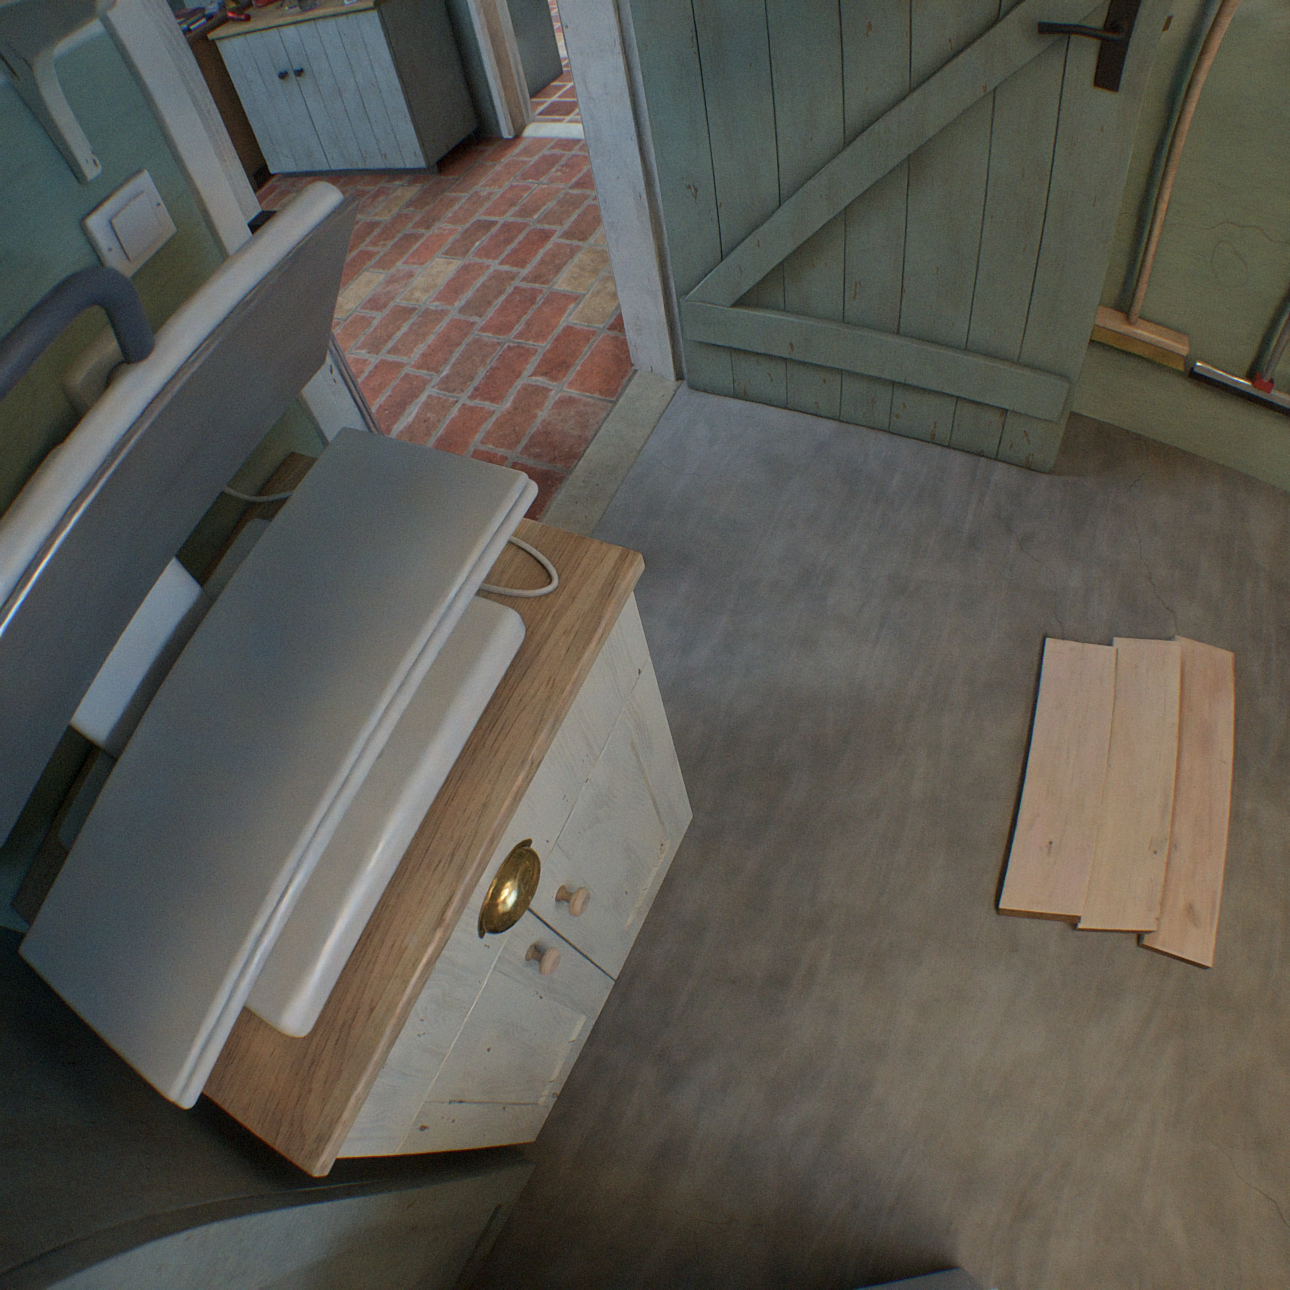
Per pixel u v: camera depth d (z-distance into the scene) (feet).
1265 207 3.861
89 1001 1.619
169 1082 1.504
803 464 6.078
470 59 8.730
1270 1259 3.046
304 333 1.945
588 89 4.713
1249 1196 3.157
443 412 6.898
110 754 2.134
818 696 5.111
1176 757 4.355
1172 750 4.388
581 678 2.427
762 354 5.989
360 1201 1.922
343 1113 1.786
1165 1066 3.545
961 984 4.067
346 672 2.039
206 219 2.296
